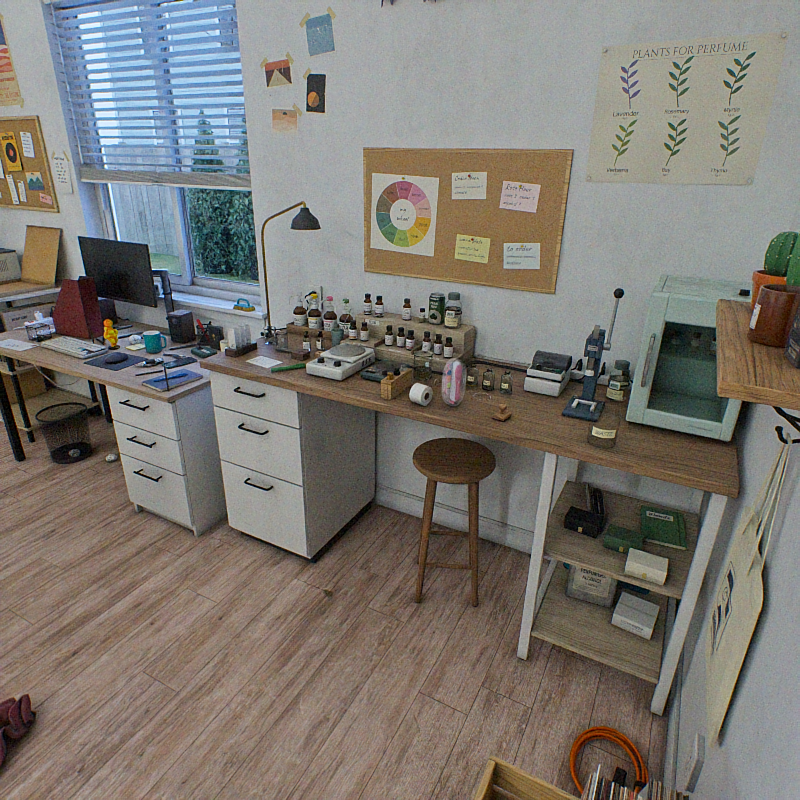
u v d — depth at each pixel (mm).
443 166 2091
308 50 2196
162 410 2334
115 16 2642
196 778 1581
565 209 1943
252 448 2268
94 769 1599
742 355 797
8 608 2159
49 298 3640
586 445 1593
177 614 2147
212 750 1657
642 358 1626
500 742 1696
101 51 2770
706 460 1524
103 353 2727
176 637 2044
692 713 1467
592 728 1718
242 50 2336
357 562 2443
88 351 2702
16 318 3229
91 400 3760
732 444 1615
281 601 2220
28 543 2521
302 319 2543
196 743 1676
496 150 1981
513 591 2295
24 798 1524
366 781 1582
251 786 1564
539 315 2127
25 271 3459
